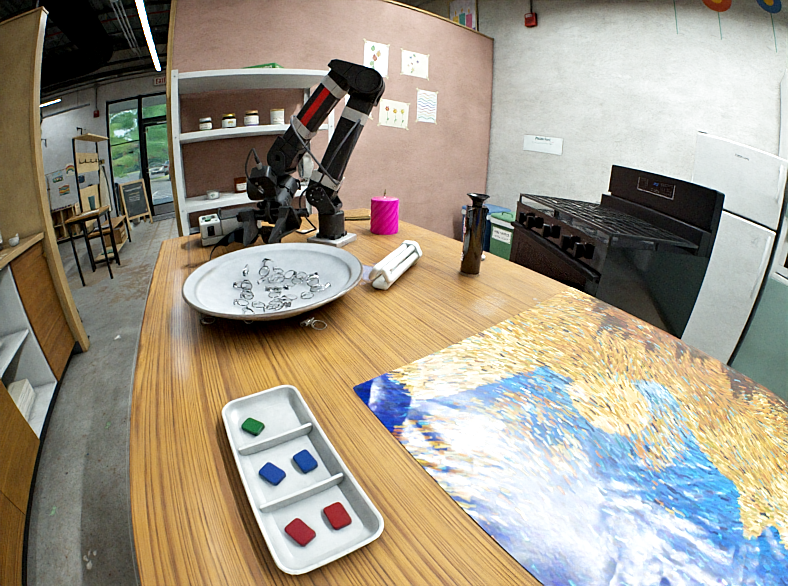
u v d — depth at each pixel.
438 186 2.854
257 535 0.165
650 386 0.288
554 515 0.176
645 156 1.755
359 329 0.410
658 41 1.287
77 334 1.554
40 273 1.189
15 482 0.515
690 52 1.118
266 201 0.630
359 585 0.140
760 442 0.164
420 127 2.504
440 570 0.150
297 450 0.233
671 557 0.114
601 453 0.220
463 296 0.503
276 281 0.518
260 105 1.776
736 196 0.936
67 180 4.300
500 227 2.602
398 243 0.749
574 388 0.301
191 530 0.156
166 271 0.578
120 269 3.050
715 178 1.021
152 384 0.285
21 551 0.344
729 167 0.928
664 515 0.148
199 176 1.746
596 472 0.203
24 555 0.370
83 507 0.716
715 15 0.790
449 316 0.445
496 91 2.724
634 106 1.687
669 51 1.254
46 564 0.413
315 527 0.173
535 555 0.150
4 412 0.614
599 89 1.875
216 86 1.451
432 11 2.979
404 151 2.516
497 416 0.274
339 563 0.154
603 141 2.016
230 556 0.146
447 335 0.401
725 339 1.113
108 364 1.556
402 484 0.213
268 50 1.631
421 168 2.675
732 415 0.214
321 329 0.403
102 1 2.059
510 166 2.880
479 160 3.016
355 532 0.172
